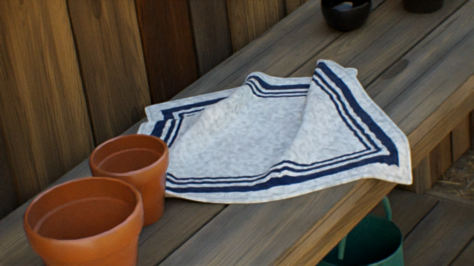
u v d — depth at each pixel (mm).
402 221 2733
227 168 1912
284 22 2377
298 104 2067
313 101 2026
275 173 1855
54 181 1994
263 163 1912
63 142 1993
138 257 1735
